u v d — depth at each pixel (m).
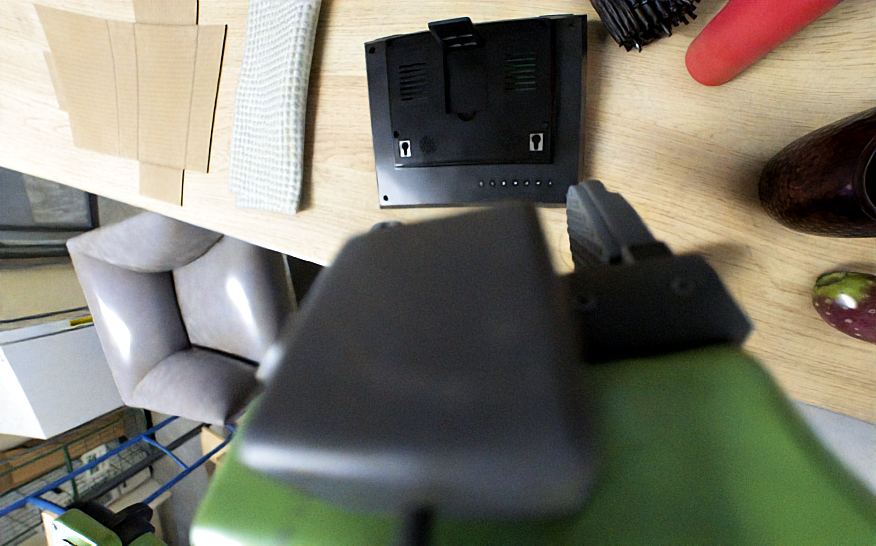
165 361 1.010
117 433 2.259
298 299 1.512
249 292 1.001
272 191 0.367
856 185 0.154
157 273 1.033
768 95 0.228
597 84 0.266
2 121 0.519
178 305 1.112
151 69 0.394
